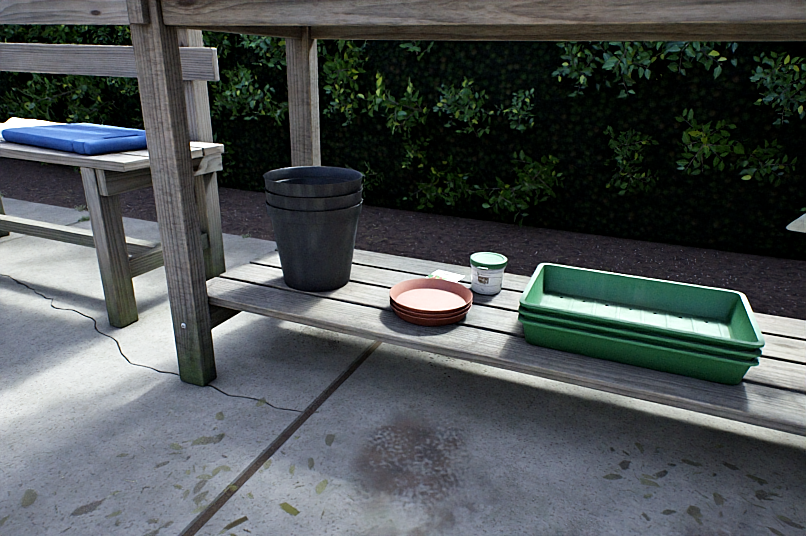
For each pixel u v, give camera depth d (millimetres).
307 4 849
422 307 1103
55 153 1354
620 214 2323
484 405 1175
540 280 1130
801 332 1086
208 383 1230
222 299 1173
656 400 874
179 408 1141
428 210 2677
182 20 945
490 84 2293
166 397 1177
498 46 2252
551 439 1073
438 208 2650
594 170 2285
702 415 1162
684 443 1073
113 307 1449
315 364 1317
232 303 1164
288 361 1327
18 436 1049
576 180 2331
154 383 1227
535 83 2223
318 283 1207
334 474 968
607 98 2146
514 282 1300
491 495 930
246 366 1302
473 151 2451
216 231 1746
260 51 2629
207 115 1632
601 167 2269
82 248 2072
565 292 1157
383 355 1366
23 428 1071
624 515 896
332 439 1053
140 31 972
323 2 838
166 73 986
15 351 1347
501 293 1235
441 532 854
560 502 919
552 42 2173
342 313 1117
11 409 1128
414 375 1282
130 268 1470
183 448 1025
